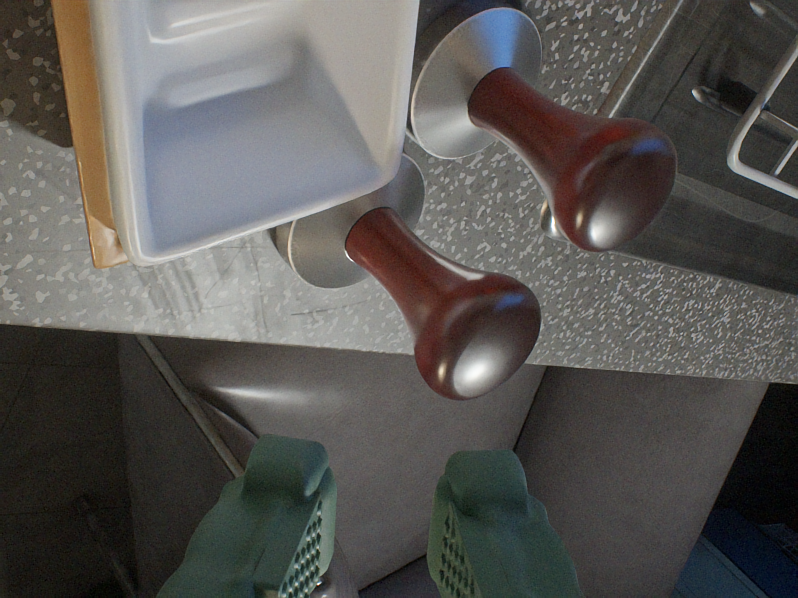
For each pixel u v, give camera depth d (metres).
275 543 0.193
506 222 0.437
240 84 0.283
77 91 0.241
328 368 1.205
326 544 0.216
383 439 1.289
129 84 0.234
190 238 0.274
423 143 0.363
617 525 1.463
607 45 0.408
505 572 0.191
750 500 4.120
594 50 0.405
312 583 0.210
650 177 0.312
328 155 0.299
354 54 0.285
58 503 1.749
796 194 0.534
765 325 0.674
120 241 0.264
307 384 1.194
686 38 0.433
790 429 3.892
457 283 0.317
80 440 1.693
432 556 0.218
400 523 1.423
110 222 0.269
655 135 0.309
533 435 1.509
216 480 1.042
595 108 0.428
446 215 0.411
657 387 1.350
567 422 1.449
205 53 0.274
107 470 1.774
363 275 0.382
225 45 0.276
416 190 0.372
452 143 0.367
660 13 0.415
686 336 0.611
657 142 0.309
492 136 0.378
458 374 0.315
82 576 1.902
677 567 1.529
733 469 3.767
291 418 1.200
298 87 0.299
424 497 1.414
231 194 0.283
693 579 3.104
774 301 0.660
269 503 0.204
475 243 0.433
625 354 0.577
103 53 0.226
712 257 0.562
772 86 0.458
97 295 0.329
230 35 0.275
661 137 0.311
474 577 0.190
